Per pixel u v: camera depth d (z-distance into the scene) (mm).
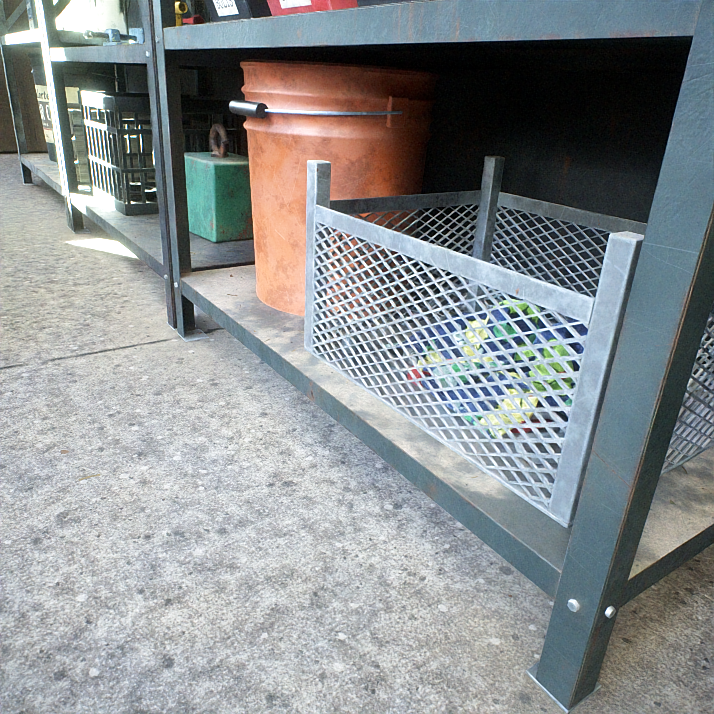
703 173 329
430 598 600
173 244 1090
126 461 783
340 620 570
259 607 579
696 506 561
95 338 1135
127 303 1314
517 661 539
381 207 827
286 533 675
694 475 608
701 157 328
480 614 585
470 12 442
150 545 647
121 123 1466
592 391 473
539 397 519
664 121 792
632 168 840
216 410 915
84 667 511
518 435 653
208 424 877
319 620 569
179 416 893
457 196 902
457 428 614
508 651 548
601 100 858
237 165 1318
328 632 557
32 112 3378
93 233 1855
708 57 316
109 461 781
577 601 463
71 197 1787
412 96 851
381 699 499
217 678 508
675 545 510
